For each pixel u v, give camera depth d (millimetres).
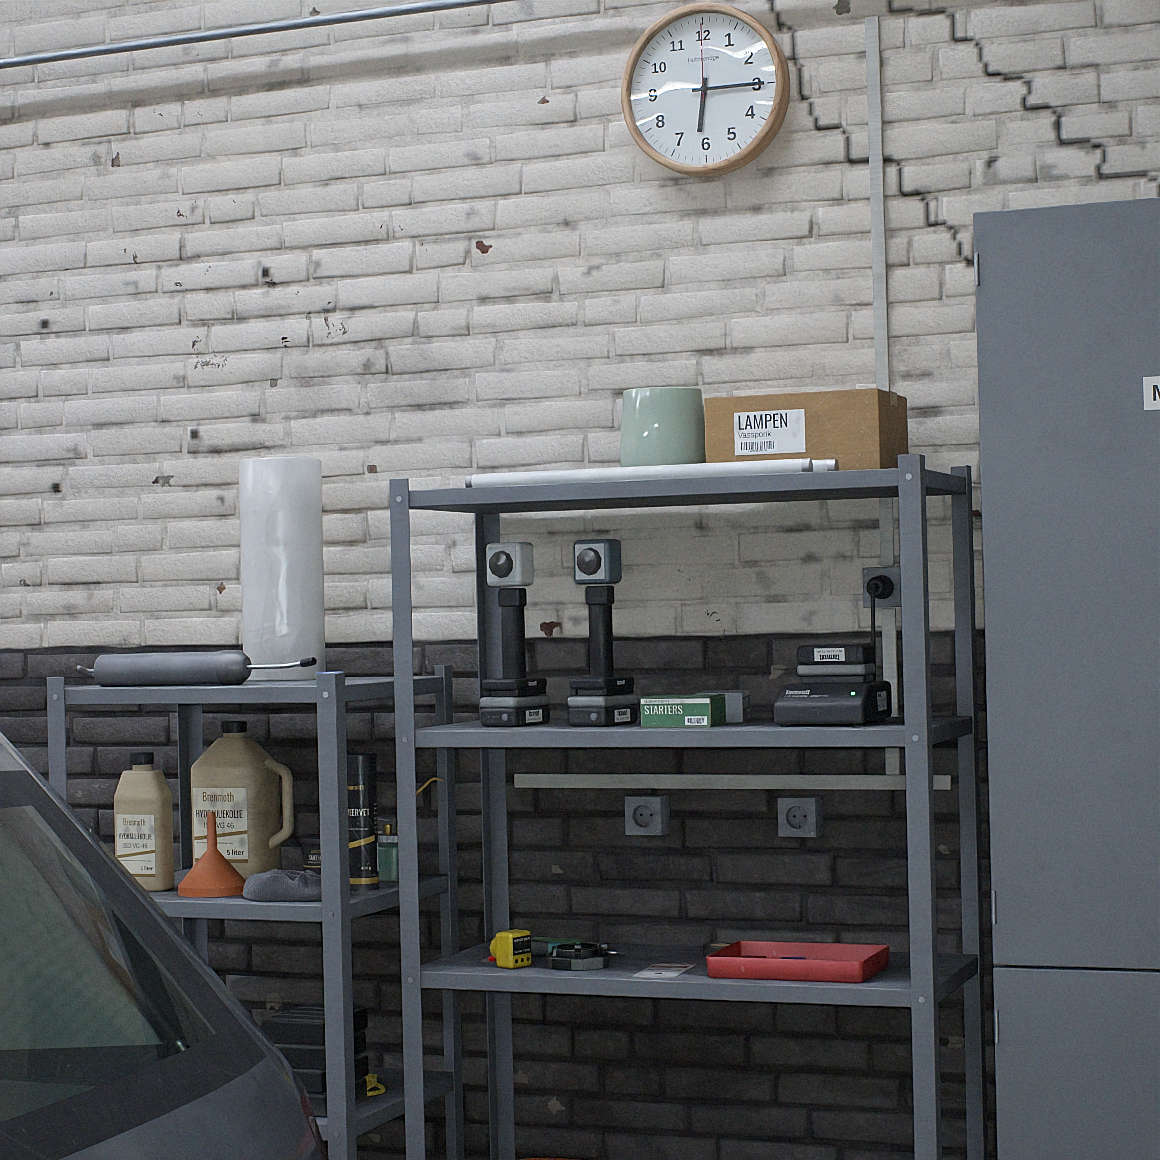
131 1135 2098
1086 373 3519
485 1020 4226
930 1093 3526
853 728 3593
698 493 3670
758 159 4042
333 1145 3780
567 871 4167
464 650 4242
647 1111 4108
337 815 3779
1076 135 3839
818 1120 3995
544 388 4186
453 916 4184
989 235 3574
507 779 4213
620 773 4131
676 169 4048
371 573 4314
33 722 4584
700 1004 4073
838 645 3733
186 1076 2242
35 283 4586
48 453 4571
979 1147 3877
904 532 3545
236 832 4165
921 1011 3532
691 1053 4079
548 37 4186
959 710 3893
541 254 4190
